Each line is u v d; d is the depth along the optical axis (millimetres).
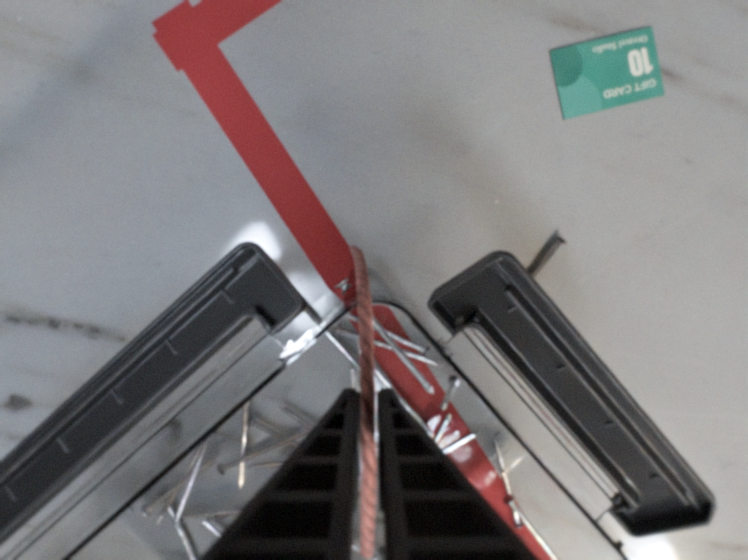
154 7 353
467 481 93
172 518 378
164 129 361
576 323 397
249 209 371
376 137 372
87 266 367
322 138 370
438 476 102
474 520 87
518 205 384
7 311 366
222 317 225
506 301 212
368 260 381
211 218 370
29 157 357
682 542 423
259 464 378
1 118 353
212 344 214
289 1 358
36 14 348
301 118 367
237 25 357
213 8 355
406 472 102
